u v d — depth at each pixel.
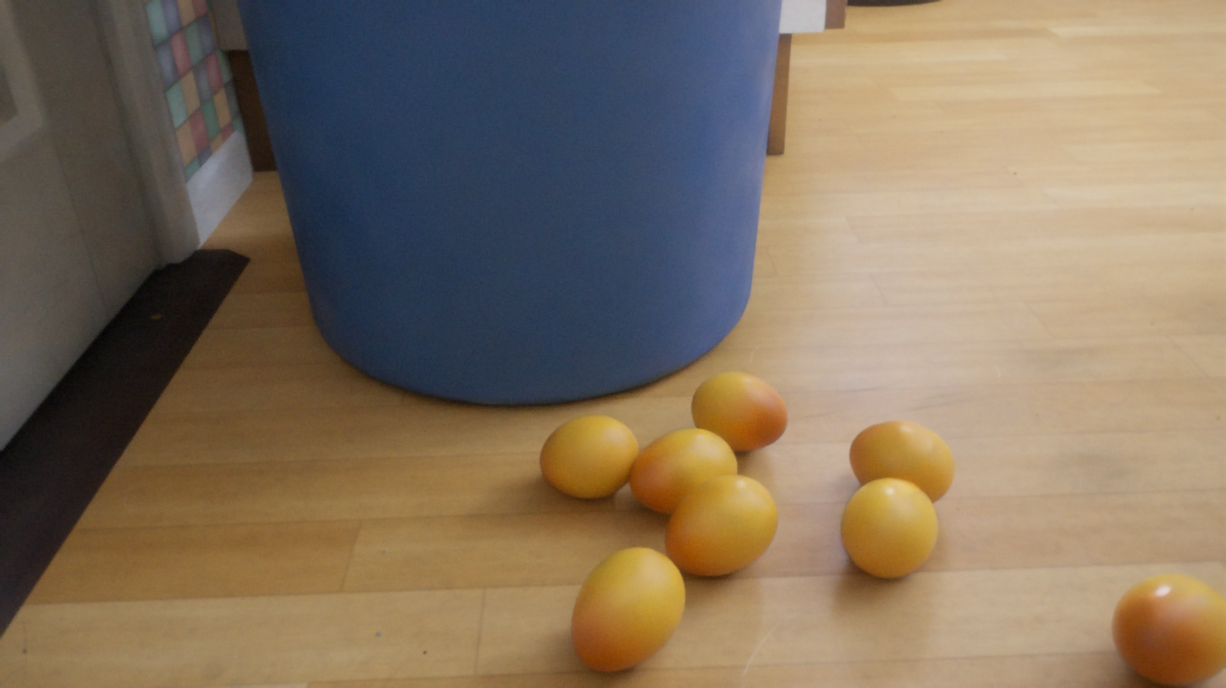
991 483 0.559
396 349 0.623
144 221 0.775
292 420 0.630
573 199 0.553
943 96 1.189
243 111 0.991
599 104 0.528
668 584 0.439
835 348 0.691
